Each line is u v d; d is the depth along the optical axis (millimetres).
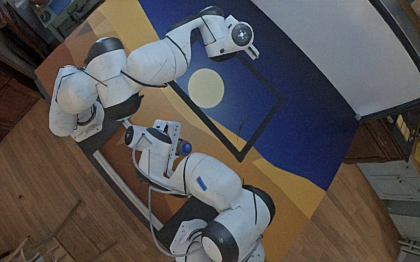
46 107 1997
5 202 1721
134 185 1078
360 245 1530
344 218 1646
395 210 1454
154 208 1045
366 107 1059
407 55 664
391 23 654
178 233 968
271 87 1220
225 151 1125
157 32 1316
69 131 779
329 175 1065
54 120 754
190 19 690
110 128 1125
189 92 1215
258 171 1091
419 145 1020
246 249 425
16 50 1451
